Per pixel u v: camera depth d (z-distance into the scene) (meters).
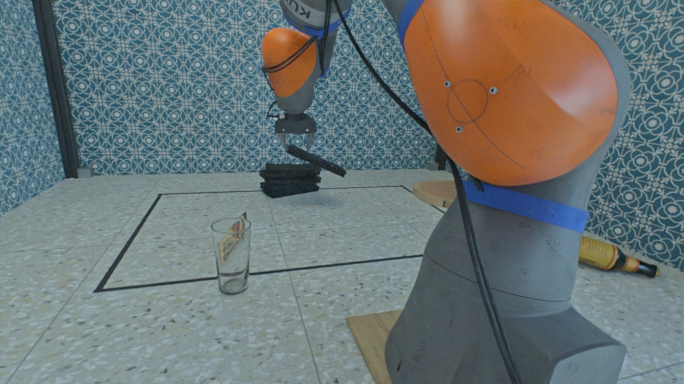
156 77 1.250
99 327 0.522
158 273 0.673
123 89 1.232
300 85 0.809
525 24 0.272
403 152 1.633
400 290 0.661
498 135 0.274
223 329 0.532
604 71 0.274
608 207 0.945
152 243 0.792
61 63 1.150
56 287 0.612
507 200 0.384
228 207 1.042
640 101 0.862
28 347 0.477
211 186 1.236
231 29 1.273
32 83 1.050
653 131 0.837
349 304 0.610
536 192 0.378
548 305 0.348
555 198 0.369
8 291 0.594
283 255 0.770
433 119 0.320
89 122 1.233
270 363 0.472
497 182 0.322
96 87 1.207
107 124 1.251
